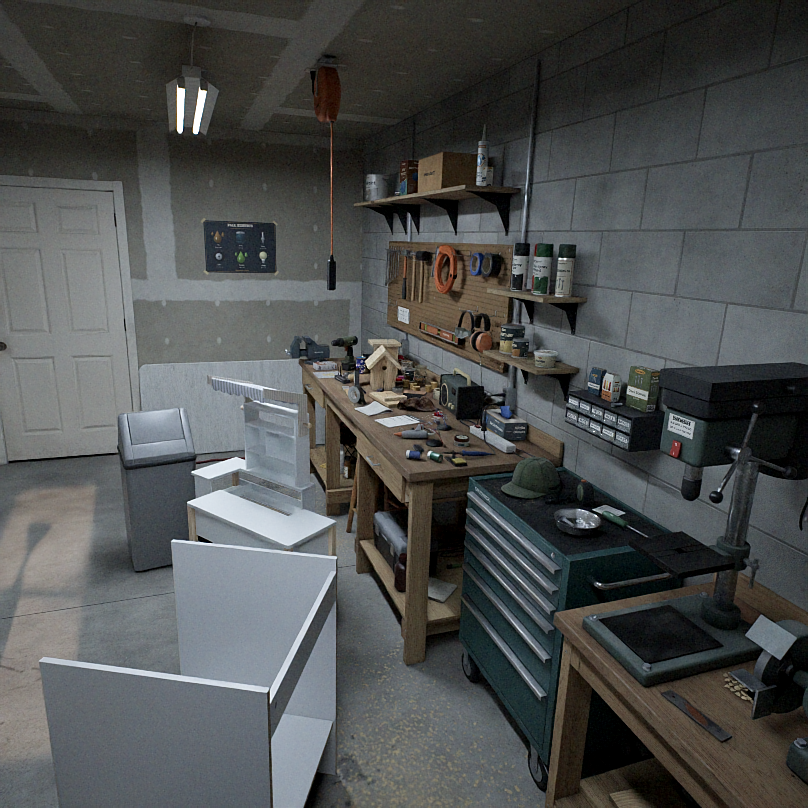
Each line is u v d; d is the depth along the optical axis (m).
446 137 3.515
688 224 1.893
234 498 2.823
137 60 2.925
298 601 1.937
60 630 2.810
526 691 2.075
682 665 1.431
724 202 1.765
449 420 3.100
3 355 4.577
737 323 1.748
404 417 3.114
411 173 3.635
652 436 2.002
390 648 2.752
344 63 2.856
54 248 4.507
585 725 1.756
